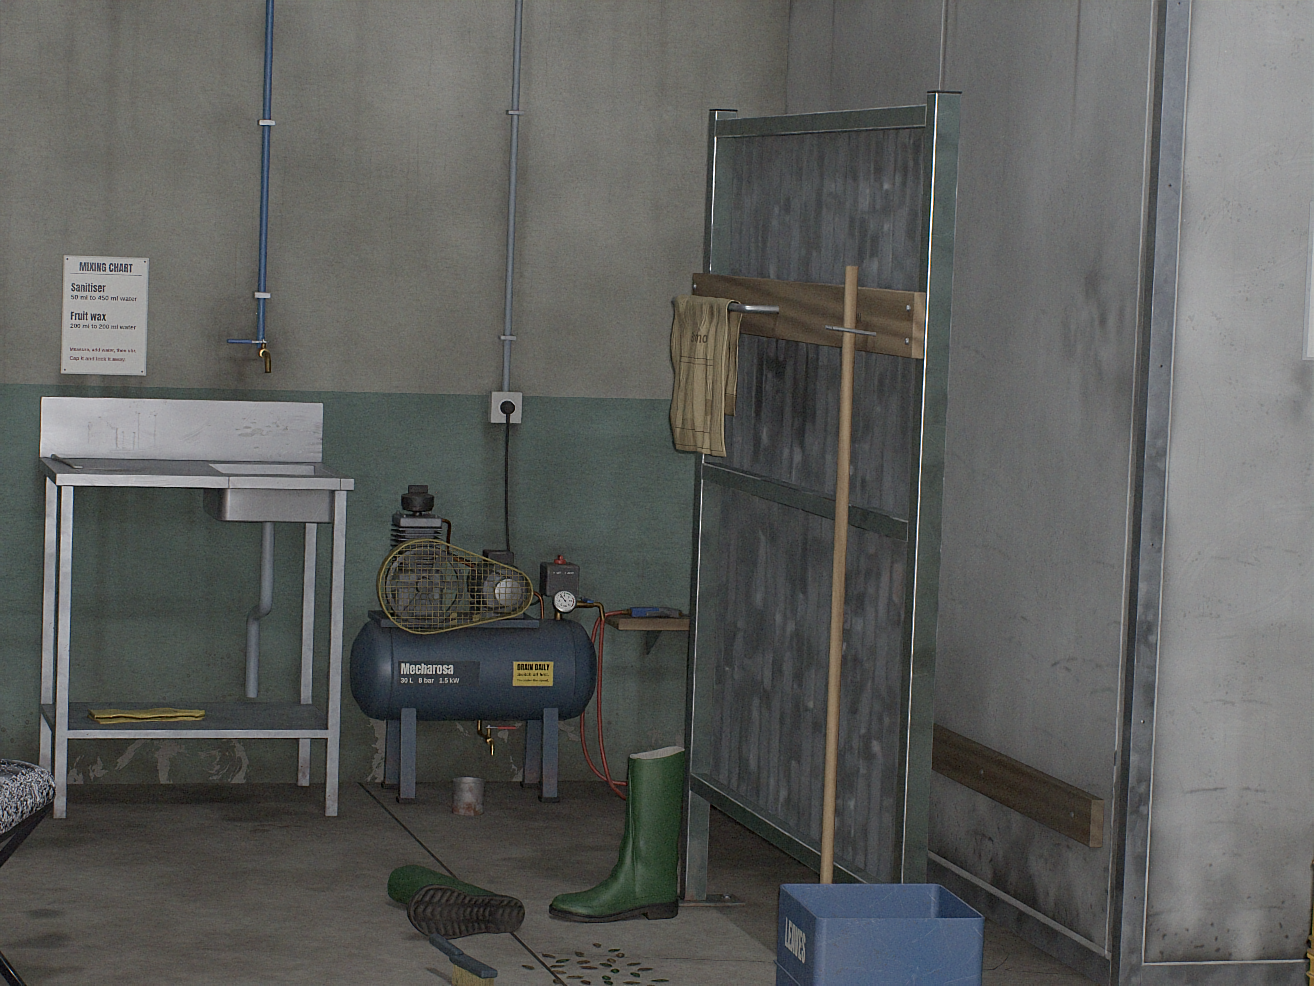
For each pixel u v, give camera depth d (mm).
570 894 7417
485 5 9002
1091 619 7050
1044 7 7364
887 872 6417
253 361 8926
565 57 9069
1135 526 6829
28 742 8861
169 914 7310
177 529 8913
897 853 6223
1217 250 6792
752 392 7337
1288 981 6968
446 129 9004
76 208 8774
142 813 8509
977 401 7727
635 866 7436
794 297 6813
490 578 8835
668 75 9146
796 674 6971
